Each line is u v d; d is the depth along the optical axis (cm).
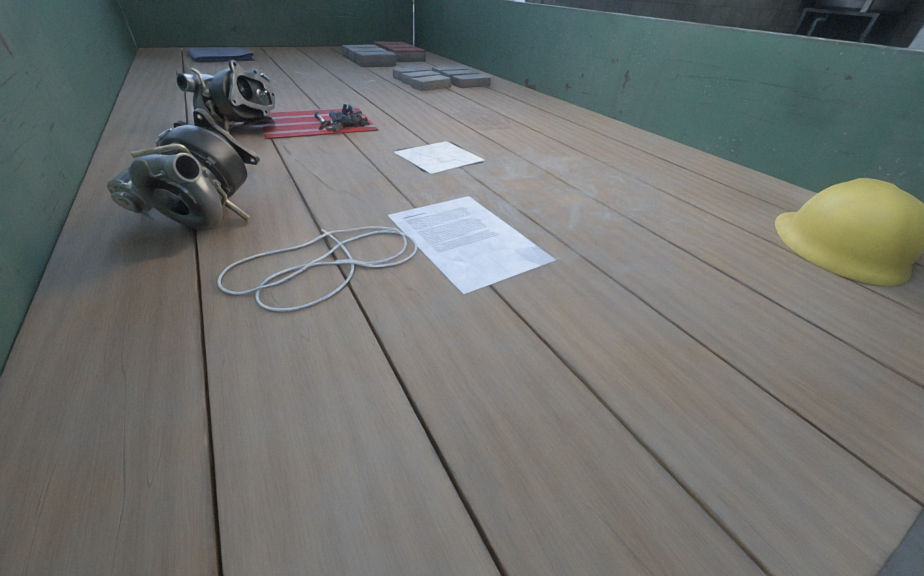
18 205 60.0
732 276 70.7
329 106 143.5
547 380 49.4
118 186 66.9
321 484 37.8
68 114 90.2
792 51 102.0
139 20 207.6
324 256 66.9
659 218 87.3
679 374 51.5
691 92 126.4
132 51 195.8
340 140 115.3
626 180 103.9
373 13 259.0
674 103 132.0
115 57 154.8
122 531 33.7
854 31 588.3
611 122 149.2
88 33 127.2
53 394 43.8
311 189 88.4
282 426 42.3
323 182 91.4
